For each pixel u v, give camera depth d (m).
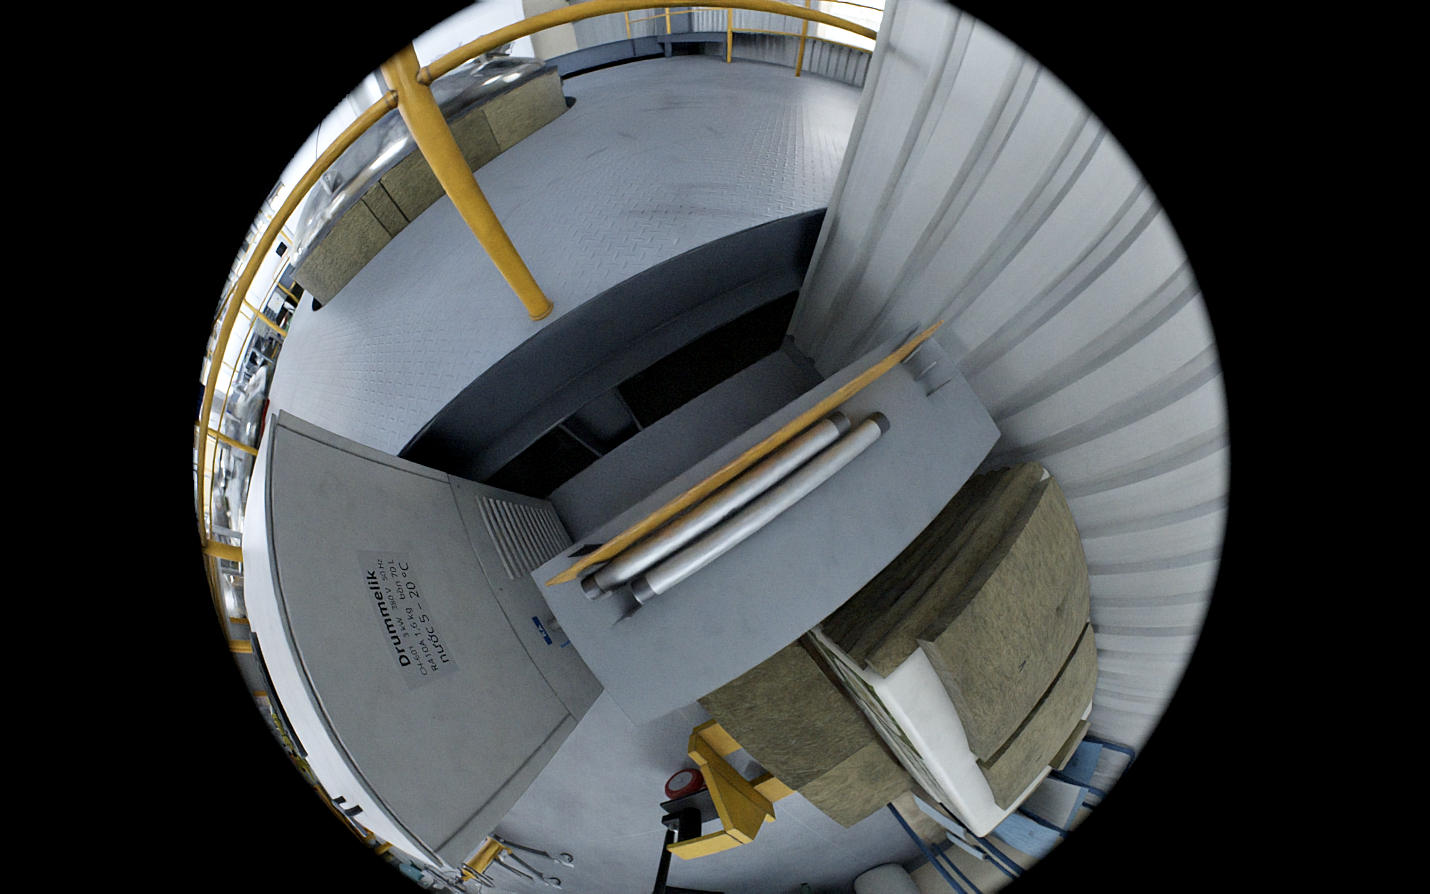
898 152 0.343
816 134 0.758
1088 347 0.254
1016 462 0.548
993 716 0.261
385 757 0.085
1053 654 0.276
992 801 0.222
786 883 0.600
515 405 0.767
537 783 0.829
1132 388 0.175
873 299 0.709
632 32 1.691
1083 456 0.340
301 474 0.160
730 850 0.738
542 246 0.574
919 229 0.451
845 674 0.563
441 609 0.342
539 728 0.349
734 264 0.804
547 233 0.586
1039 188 0.164
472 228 0.282
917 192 0.386
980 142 0.192
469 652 0.341
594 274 0.542
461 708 0.248
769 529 0.434
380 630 0.206
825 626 0.592
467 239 0.612
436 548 0.409
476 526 0.568
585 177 0.655
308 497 0.166
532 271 0.553
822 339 1.055
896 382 0.488
